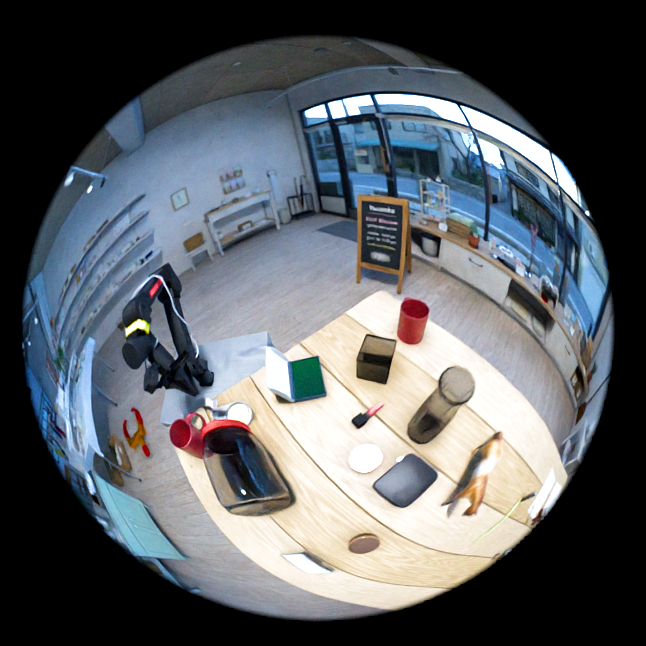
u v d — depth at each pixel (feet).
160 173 5.552
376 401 1.541
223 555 1.153
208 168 7.534
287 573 0.377
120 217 5.203
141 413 4.187
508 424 0.988
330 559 0.569
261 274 8.061
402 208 4.644
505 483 0.523
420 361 1.704
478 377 1.436
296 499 1.064
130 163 2.783
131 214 5.797
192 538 1.337
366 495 1.022
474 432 1.113
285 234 10.839
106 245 5.136
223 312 6.777
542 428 0.610
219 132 5.968
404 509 0.854
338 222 10.973
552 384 2.194
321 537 0.784
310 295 6.601
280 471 1.241
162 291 1.756
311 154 9.793
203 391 2.118
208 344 2.638
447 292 5.817
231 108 4.592
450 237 5.464
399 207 4.676
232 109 4.730
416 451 1.190
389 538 0.666
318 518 0.928
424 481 0.873
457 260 5.643
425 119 3.035
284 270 7.953
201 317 6.840
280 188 11.101
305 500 1.054
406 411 1.428
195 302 7.655
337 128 6.870
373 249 5.807
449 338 1.800
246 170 9.057
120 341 7.176
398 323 1.854
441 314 5.239
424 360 1.702
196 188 7.940
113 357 6.386
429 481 0.861
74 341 4.572
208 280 8.754
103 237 4.760
